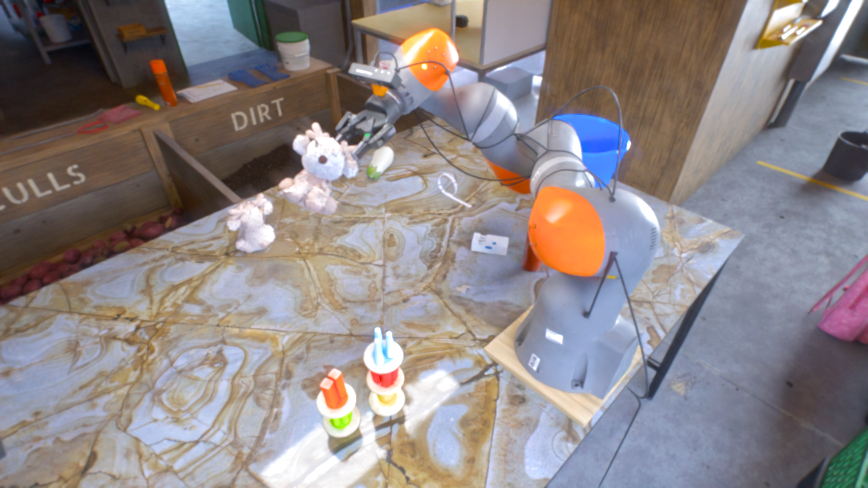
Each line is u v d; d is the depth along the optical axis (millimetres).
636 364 1132
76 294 1317
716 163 3396
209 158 2858
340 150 977
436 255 1439
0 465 950
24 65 5360
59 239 2490
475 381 1097
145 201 2710
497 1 2633
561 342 1011
